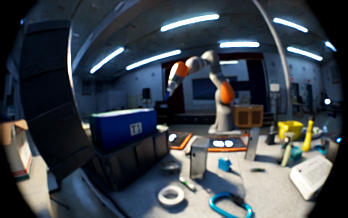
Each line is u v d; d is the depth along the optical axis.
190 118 4.237
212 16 2.362
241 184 0.175
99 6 1.407
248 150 0.276
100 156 0.171
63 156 0.088
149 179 0.252
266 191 0.110
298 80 2.816
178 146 0.470
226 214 0.098
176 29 3.478
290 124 0.307
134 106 8.216
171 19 2.824
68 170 0.086
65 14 0.845
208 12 2.308
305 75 2.291
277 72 3.761
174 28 3.405
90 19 1.761
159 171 0.295
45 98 0.068
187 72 0.811
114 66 6.753
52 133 0.078
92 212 0.363
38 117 0.053
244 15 1.935
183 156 0.393
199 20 2.822
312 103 2.053
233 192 0.159
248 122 2.560
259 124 2.383
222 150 0.381
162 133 0.382
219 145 0.428
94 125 0.247
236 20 2.306
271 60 3.856
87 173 0.213
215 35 3.722
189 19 2.734
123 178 0.197
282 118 2.908
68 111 0.108
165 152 0.397
